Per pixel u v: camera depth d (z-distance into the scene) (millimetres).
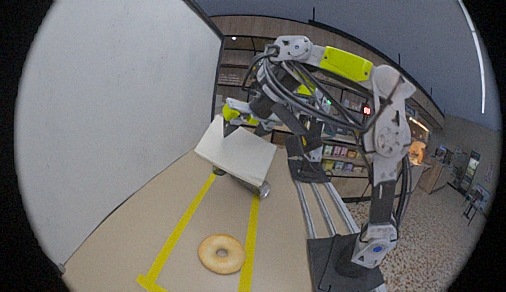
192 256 189
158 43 293
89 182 121
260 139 338
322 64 165
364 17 1194
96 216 113
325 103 521
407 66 1682
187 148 681
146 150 369
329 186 522
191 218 299
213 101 913
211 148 297
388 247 85
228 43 2490
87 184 113
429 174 1233
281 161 771
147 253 142
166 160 497
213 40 669
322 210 388
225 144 309
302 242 271
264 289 140
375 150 131
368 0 743
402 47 1223
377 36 1498
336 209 397
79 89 80
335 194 497
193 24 426
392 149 106
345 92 2934
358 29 1653
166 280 104
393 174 111
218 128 318
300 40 171
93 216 102
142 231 190
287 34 2016
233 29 2045
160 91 392
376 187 127
